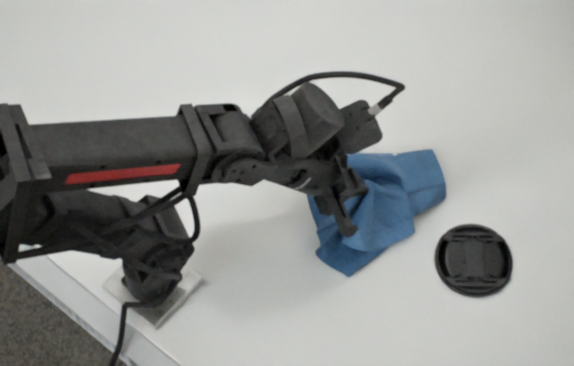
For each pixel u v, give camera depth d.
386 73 1.472
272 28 1.507
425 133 1.426
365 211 1.302
